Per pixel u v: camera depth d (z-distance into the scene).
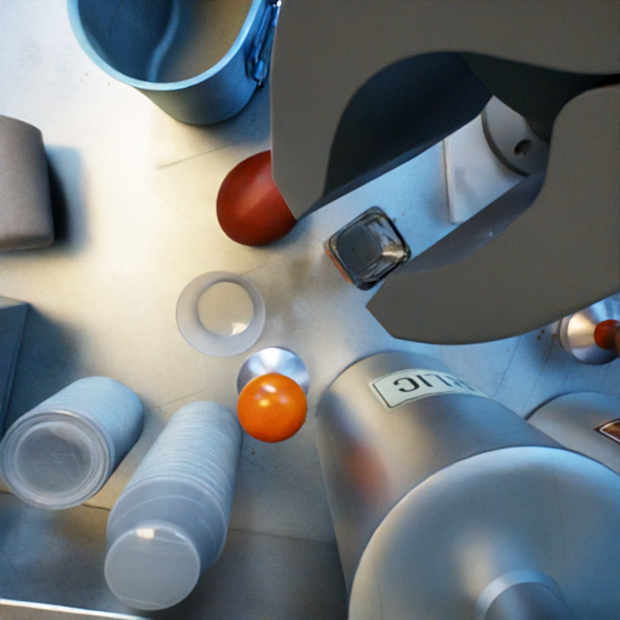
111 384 0.334
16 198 0.264
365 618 0.175
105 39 0.248
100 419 0.285
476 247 0.080
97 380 0.333
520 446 0.174
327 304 0.351
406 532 0.171
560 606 0.162
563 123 0.054
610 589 0.181
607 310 0.356
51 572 0.281
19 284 0.328
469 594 0.174
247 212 0.281
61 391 0.316
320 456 0.318
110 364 0.341
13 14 0.305
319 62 0.078
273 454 0.362
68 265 0.329
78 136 0.319
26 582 0.270
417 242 0.351
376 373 0.311
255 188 0.278
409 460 0.194
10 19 0.305
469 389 0.263
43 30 0.308
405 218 0.348
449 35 0.059
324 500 0.372
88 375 0.341
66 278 0.330
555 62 0.051
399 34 0.064
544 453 0.174
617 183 0.053
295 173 0.110
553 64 0.052
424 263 0.094
